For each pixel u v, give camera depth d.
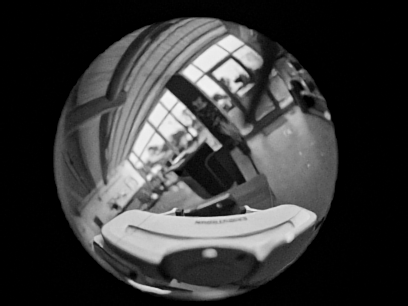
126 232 0.061
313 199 0.439
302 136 1.046
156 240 0.060
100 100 0.896
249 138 2.789
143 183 6.086
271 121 2.357
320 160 0.543
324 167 0.441
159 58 1.469
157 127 3.817
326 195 0.269
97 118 1.539
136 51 0.588
